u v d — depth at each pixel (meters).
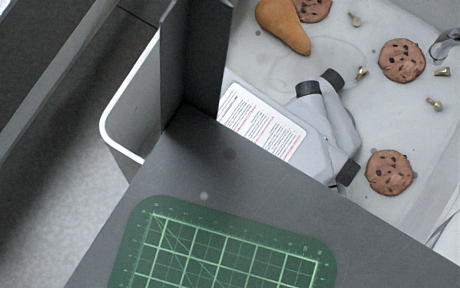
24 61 2.633
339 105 2.009
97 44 2.650
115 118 1.773
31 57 2.635
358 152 2.049
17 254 2.529
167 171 1.010
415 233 1.832
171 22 0.793
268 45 2.087
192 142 1.017
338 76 2.028
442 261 1.003
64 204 2.560
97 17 2.437
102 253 0.991
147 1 2.680
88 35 2.427
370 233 1.005
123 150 1.711
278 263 0.993
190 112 1.023
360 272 0.997
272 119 1.868
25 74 2.625
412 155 2.052
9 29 2.649
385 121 2.064
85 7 2.669
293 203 1.008
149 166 1.010
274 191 1.010
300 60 2.083
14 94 2.613
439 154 2.053
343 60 2.087
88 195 2.567
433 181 1.973
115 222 0.997
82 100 2.617
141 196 1.004
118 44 2.652
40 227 2.546
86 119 2.608
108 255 0.990
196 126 1.021
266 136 1.861
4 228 2.541
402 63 2.078
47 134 2.595
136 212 0.998
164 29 0.785
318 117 1.936
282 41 2.090
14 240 2.536
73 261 2.532
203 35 0.851
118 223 0.997
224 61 0.877
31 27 2.652
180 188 1.007
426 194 1.962
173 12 0.781
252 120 1.866
